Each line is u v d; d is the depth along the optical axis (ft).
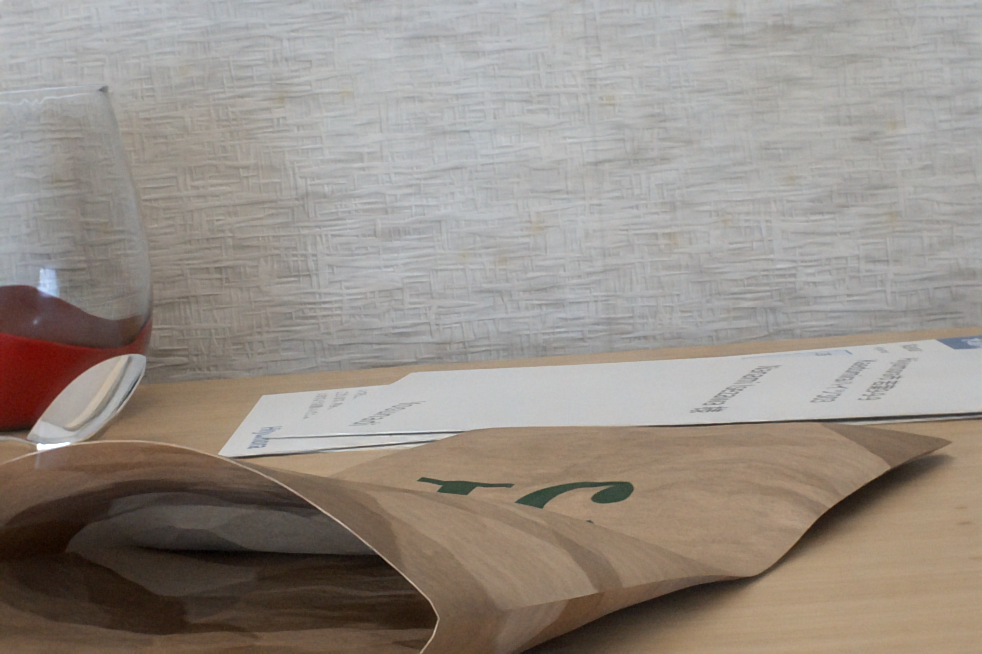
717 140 2.429
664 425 1.810
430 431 1.856
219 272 2.515
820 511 1.311
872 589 1.167
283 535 1.338
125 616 1.237
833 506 1.410
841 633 1.079
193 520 1.341
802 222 2.428
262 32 2.476
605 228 2.456
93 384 1.969
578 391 2.022
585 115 2.443
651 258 2.454
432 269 2.485
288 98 2.481
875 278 2.426
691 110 2.428
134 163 2.512
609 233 2.456
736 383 1.991
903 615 1.103
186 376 2.535
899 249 2.419
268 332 2.517
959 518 1.332
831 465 1.388
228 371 2.528
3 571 1.252
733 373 2.061
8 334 2.053
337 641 1.141
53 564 1.294
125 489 1.204
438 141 2.467
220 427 2.043
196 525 1.352
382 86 2.467
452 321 2.489
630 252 2.456
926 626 1.076
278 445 1.863
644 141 2.439
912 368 1.983
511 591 0.999
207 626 1.195
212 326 2.524
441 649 0.956
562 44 2.437
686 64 2.423
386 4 2.455
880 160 2.410
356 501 1.018
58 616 1.232
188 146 2.502
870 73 2.399
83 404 1.958
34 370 2.071
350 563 1.343
